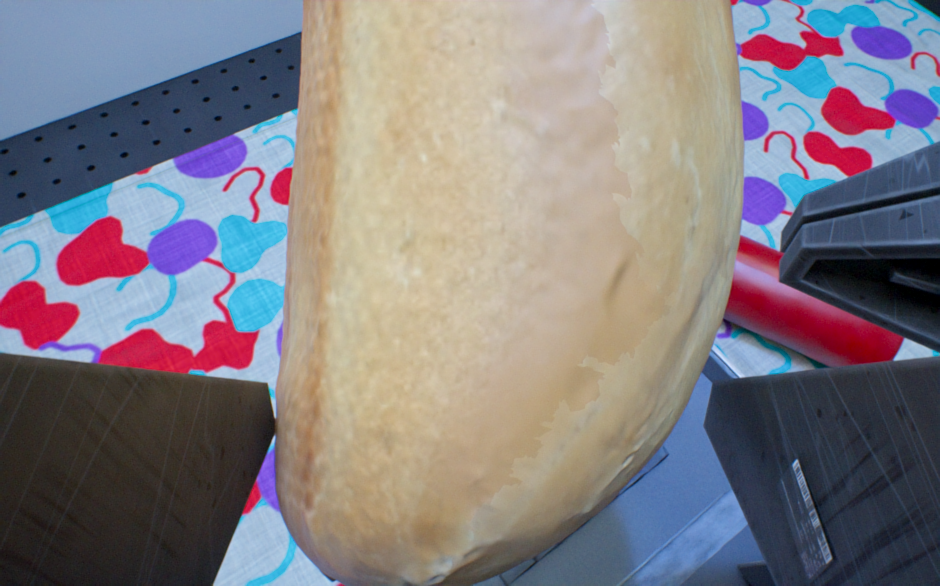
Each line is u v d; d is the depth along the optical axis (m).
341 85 0.103
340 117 0.104
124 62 0.529
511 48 0.091
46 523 0.059
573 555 0.372
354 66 0.101
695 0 0.096
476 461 0.096
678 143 0.094
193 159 0.516
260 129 0.535
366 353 0.099
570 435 0.096
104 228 0.478
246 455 0.110
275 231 0.484
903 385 0.069
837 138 0.559
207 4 0.533
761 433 0.104
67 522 0.062
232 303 0.451
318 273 0.109
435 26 0.093
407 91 0.095
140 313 0.444
